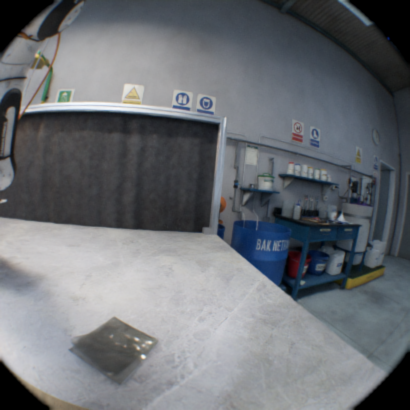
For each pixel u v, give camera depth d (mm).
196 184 1106
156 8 1545
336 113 2361
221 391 198
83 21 1342
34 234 705
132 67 1628
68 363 192
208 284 531
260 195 2164
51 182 919
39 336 218
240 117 1987
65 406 97
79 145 929
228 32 1809
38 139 860
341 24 1785
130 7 1460
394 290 1725
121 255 666
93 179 975
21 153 838
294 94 2131
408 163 2882
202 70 1811
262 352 279
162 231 1084
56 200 929
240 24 1826
